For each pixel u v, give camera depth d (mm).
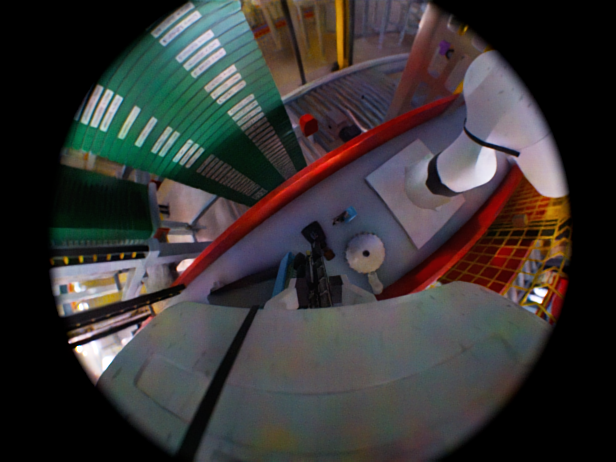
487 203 299
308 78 1395
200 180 529
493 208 253
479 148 108
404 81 372
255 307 61
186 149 357
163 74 120
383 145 390
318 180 416
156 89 138
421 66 280
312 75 1386
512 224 202
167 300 575
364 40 1214
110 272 372
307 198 433
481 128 87
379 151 393
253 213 367
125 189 407
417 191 320
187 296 535
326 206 423
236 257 476
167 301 576
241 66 225
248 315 54
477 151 115
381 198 383
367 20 839
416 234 360
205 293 509
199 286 515
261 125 478
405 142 376
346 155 355
